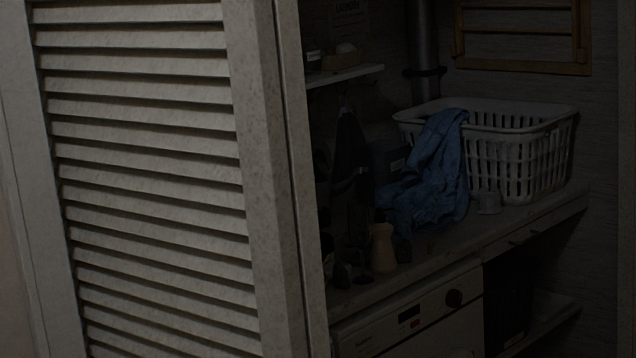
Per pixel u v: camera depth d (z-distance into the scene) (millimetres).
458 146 2772
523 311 2896
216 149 1078
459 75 3280
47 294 1289
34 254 1266
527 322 2936
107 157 1226
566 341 3253
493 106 3156
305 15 2936
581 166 3021
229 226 1101
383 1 3191
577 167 3033
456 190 2776
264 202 1041
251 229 1068
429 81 3263
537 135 2754
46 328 1295
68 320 1319
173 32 1080
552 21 2954
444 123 2810
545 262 3229
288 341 1081
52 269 1289
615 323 3087
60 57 1241
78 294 1368
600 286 3091
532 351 3376
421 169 2810
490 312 2756
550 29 2922
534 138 2746
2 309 1262
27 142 1234
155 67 1109
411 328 2391
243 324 1134
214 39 1032
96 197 1271
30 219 1254
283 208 1043
